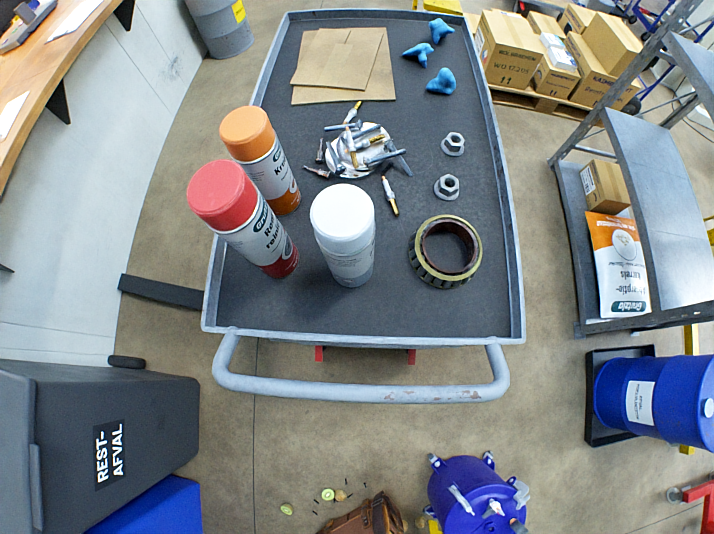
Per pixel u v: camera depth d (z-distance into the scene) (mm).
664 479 1068
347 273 378
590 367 1210
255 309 454
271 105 559
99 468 554
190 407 1118
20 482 323
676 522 984
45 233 845
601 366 1253
